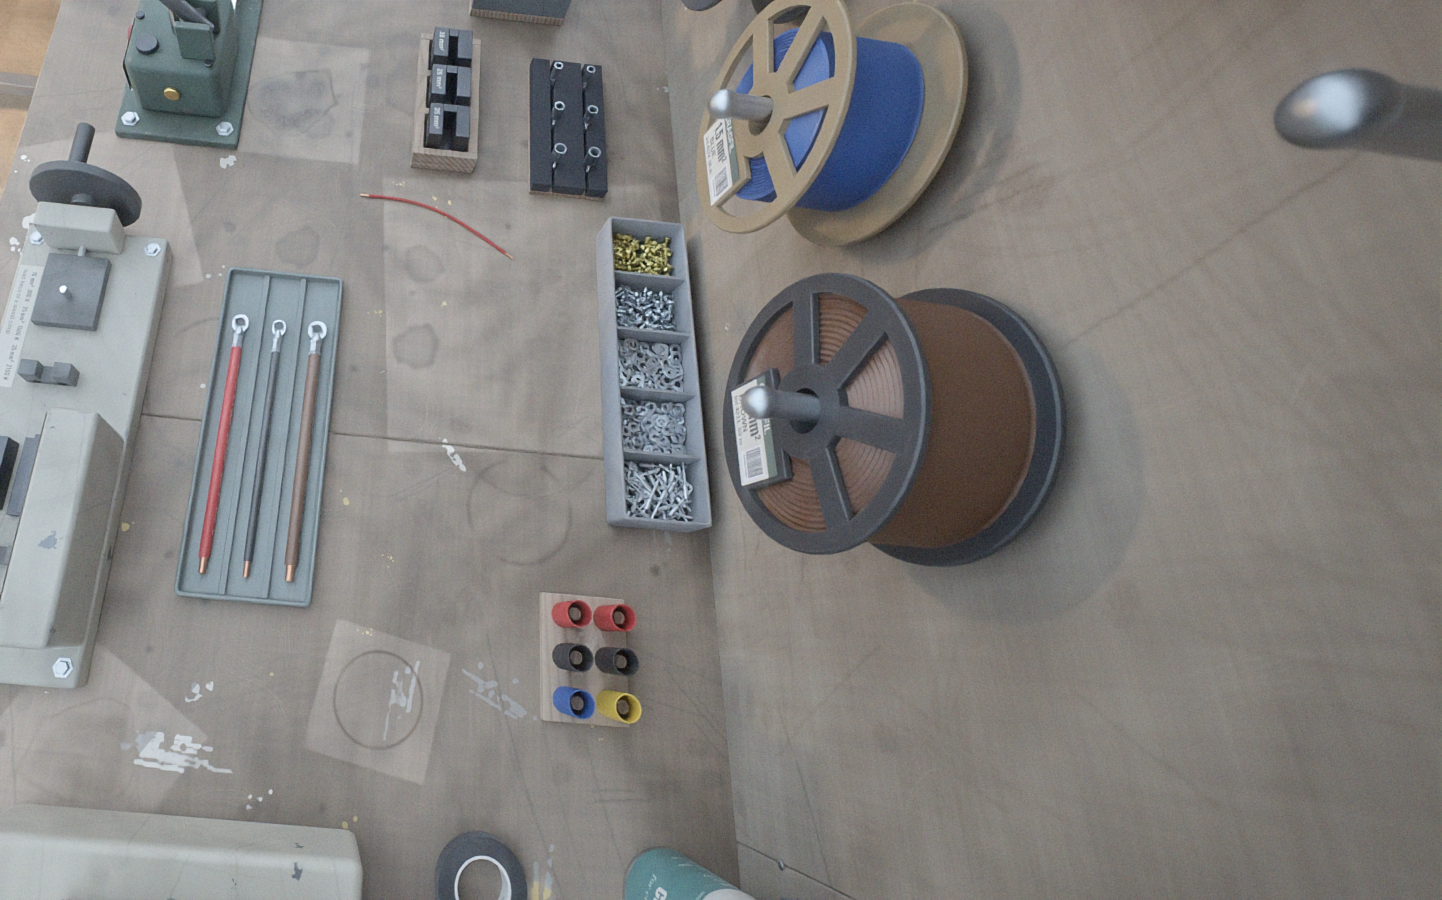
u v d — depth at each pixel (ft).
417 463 2.183
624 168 2.621
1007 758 1.179
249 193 2.486
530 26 2.838
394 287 2.391
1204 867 0.911
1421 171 0.786
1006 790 1.175
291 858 1.549
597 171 2.529
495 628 2.027
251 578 2.022
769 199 1.581
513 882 1.761
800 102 1.442
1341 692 0.806
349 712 1.928
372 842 1.825
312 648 1.979
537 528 2.135
